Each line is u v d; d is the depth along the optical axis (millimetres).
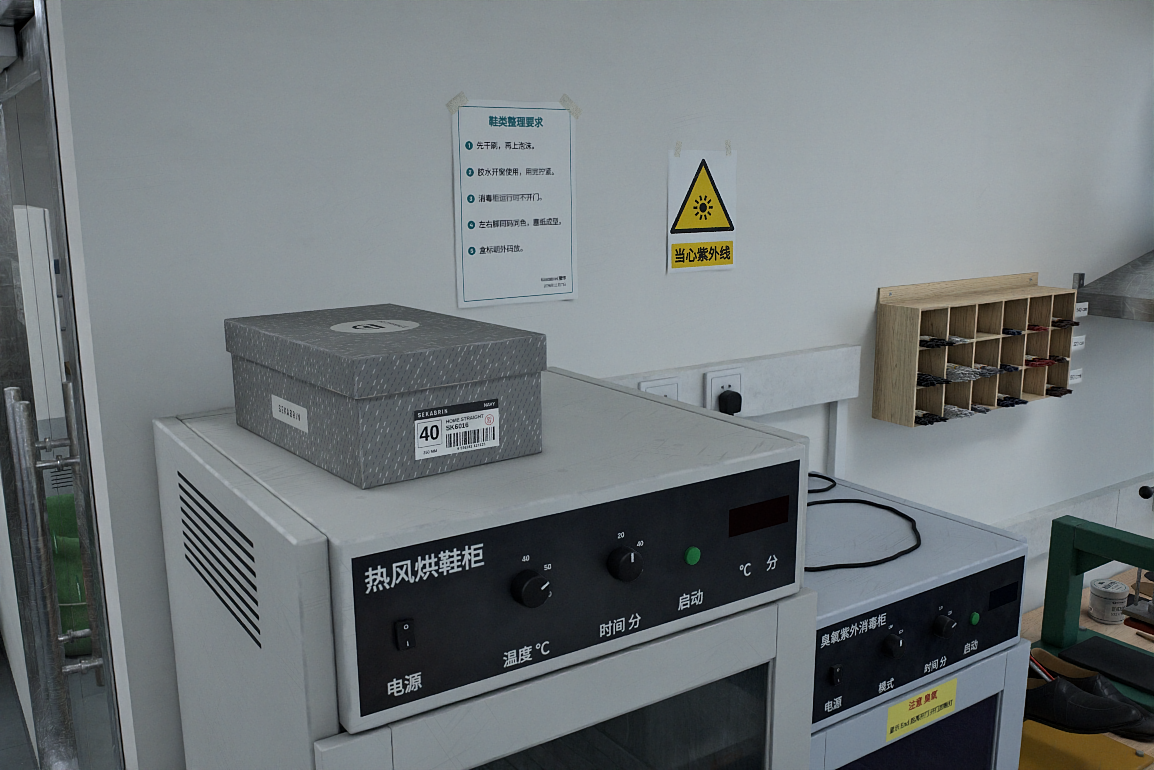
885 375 2022
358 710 853
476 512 890
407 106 1413
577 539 951
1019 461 2387
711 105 1708
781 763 1165
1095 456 2575
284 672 891
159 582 1331
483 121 1480
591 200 1606
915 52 1963
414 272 1460
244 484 974
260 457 1067
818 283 1917
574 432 1160
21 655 3129
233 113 1287
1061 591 2234
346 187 1384
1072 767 1805
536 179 1544
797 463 1099
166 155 1251
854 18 1858
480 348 1005
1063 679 1833
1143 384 2652
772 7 1746
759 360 1815
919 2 1947
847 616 1317
